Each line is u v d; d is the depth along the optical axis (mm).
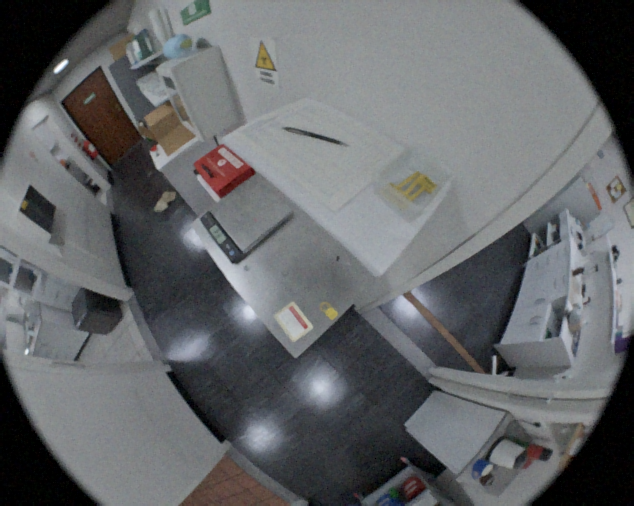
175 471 521
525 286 1450
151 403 866
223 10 248
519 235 1888
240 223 807
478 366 1365
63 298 993
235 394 1352
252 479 1015
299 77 378
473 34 85
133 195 2144
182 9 258
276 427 1255
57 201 787
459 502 393
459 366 1389
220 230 804
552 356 721
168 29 421
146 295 1635
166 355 1434
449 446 671
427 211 287
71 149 1177
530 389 401
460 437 669
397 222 279
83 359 1255
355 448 1171
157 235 1883
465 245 374
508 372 1270
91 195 1534
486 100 155
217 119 699
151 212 2006
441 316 1571
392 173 314
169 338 1496
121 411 578
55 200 754
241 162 987
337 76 314
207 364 1434
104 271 1292
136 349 1423
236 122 828
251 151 335
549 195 150
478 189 273
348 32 207
